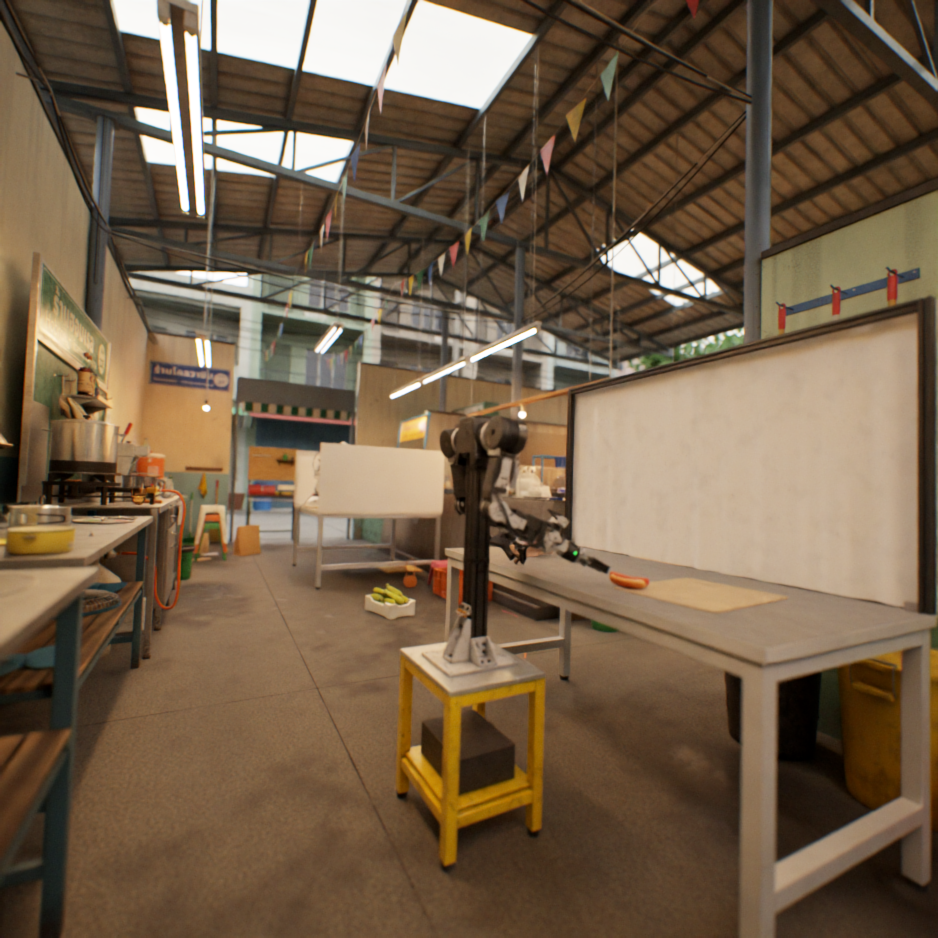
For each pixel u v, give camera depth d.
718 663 1.052
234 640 3.039
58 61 3.846
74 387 3.266
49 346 2.693
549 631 3.445
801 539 1.623
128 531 1.896
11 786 0.855
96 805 1.483
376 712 2.143
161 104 4.230
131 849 1.313
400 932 1.095
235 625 3.351
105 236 4.012
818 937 1.115
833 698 2.057
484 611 1.511
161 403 7.371
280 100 4.609
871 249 2.008
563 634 2.581
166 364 7.407
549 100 5.151
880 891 1.252
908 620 1.218
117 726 1.953
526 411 10.472
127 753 1.766
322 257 8.243
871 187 5.657
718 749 1.924
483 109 5.027
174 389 7.453
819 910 1.188
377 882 1.230
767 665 0.971
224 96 4.443
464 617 1.509
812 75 4.599
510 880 1.249
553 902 1.187
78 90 3.962
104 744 1.820
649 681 2.593
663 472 2.134
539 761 1.415
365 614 3.738
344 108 4.820
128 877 1.221
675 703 2.332
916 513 1.359
